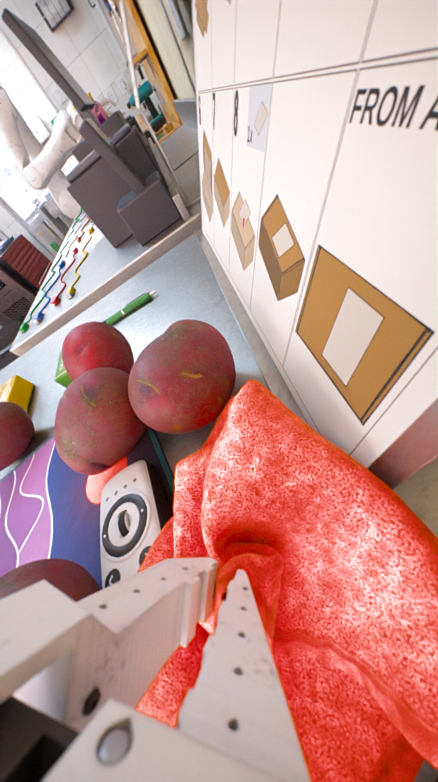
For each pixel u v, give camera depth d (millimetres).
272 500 108
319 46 97
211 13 203
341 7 85
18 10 1653
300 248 134
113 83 1953
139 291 406
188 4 525
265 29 131
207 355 164
